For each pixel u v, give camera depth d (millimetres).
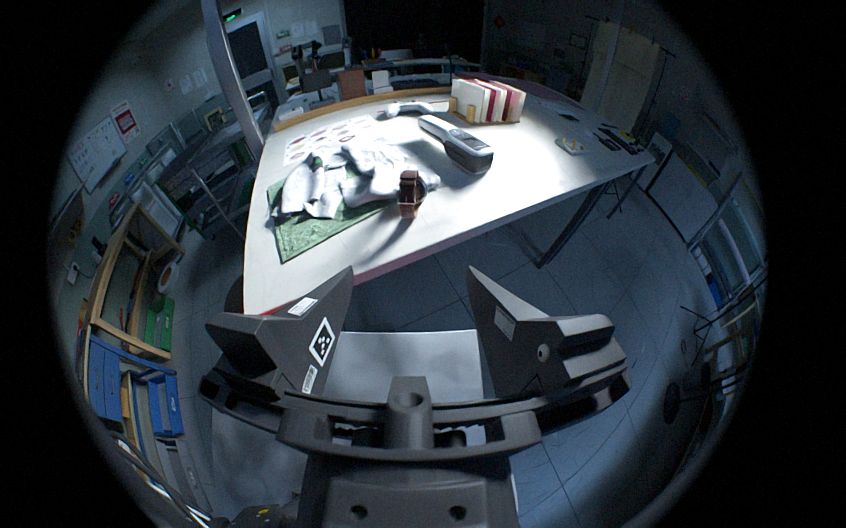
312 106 634
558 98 1019
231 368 52
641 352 736
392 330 981
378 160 413
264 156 513
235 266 1216
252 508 51
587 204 671
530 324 63
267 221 346
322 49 1995
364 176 389
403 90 712
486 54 2761
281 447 133
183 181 875
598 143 582
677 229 1327
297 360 69
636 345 771
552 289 1048
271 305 255
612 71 756
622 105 882
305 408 53
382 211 340
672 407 397
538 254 1183
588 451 521
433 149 451
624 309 917
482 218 326
